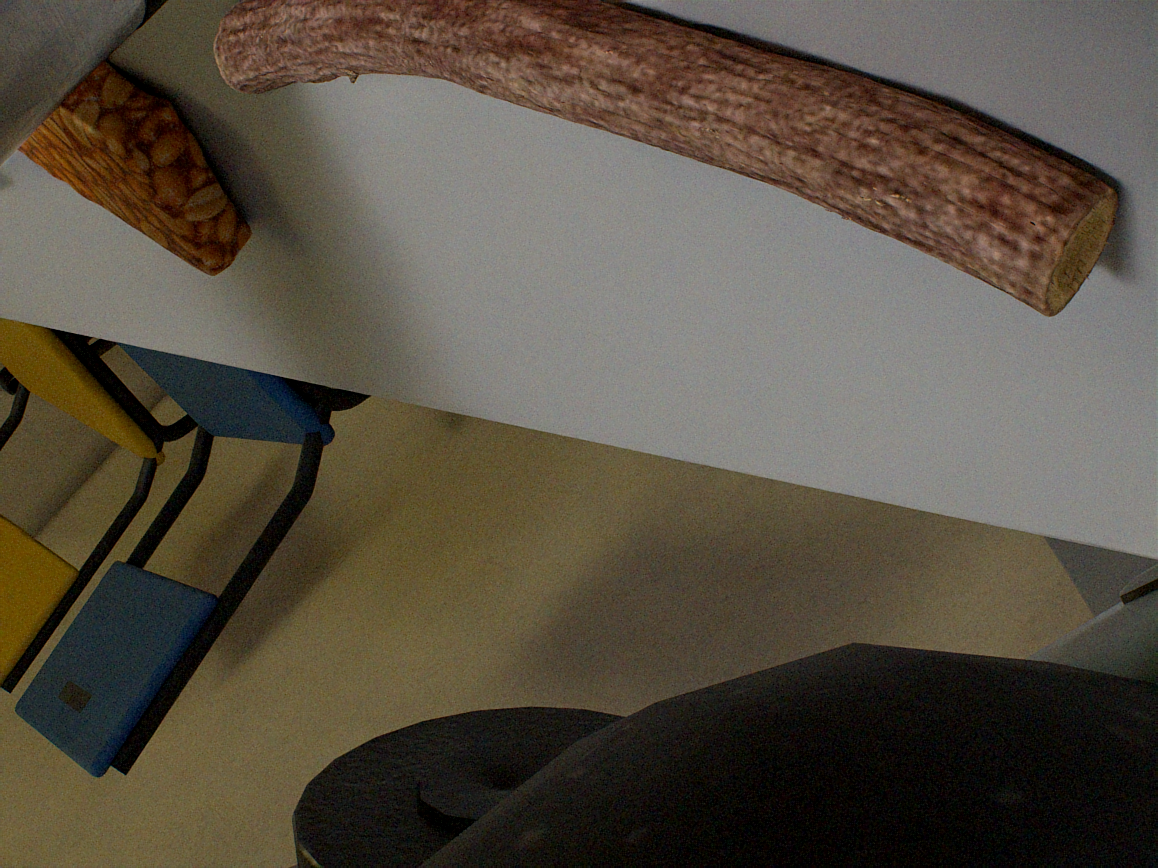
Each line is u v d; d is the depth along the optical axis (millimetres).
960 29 213
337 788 78
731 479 2467
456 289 389
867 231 261
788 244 279
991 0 205
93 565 2847
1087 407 256
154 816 2810
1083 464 269
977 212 213
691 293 314
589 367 372
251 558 2014
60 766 3129
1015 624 1948
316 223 417
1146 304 229
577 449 2775
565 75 252
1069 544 1031
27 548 2927
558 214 326
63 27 310
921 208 217
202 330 564
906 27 219
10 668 2815
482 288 378
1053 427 267
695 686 2214
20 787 3171
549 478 2768
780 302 295
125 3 319
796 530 2301
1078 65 203
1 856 3037
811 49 236
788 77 231
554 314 363
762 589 2263
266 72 326
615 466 2674
